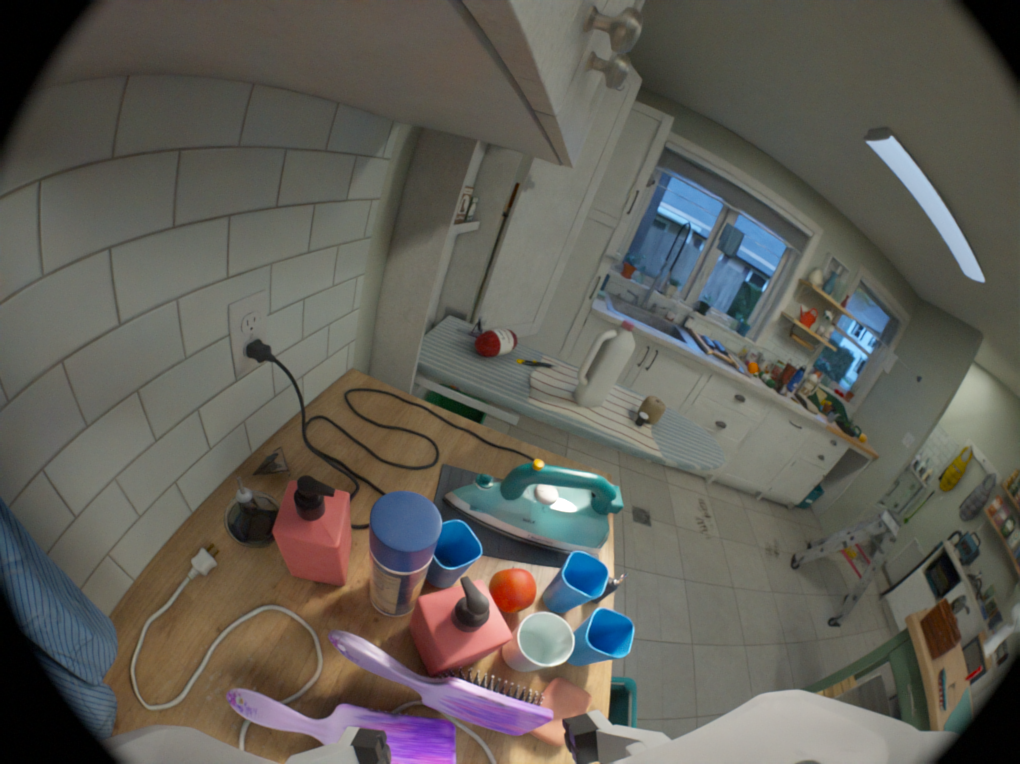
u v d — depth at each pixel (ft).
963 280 2.951
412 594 1.036
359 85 0.678
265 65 0.436
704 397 6.804
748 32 2.285
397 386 2.797
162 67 0.246
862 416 7.712
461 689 0.759
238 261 1.003
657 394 6.996
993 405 3.567
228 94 0.565
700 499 7.241
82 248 0.314
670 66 4.303
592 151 3.599
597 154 3.700
